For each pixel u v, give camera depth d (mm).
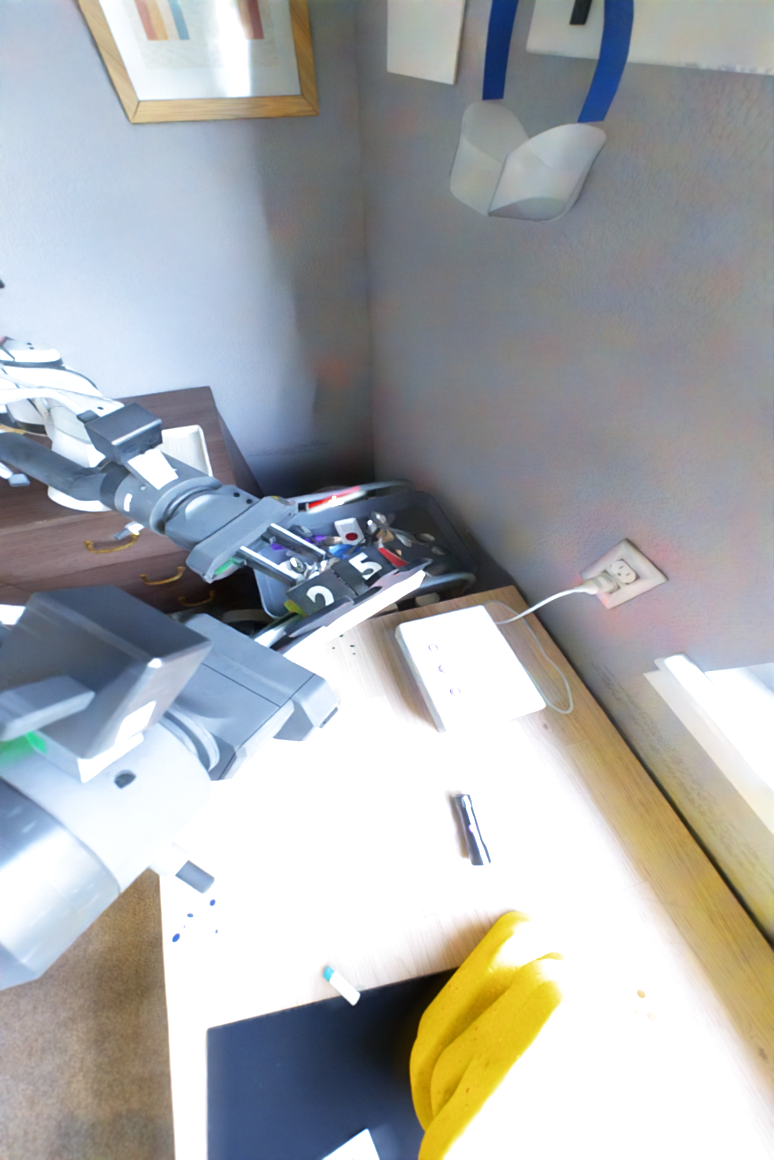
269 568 343
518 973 348
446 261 558
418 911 457
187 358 936
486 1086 277
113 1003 892
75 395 379
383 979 425
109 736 97
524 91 349
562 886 469
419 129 506
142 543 902
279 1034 400
